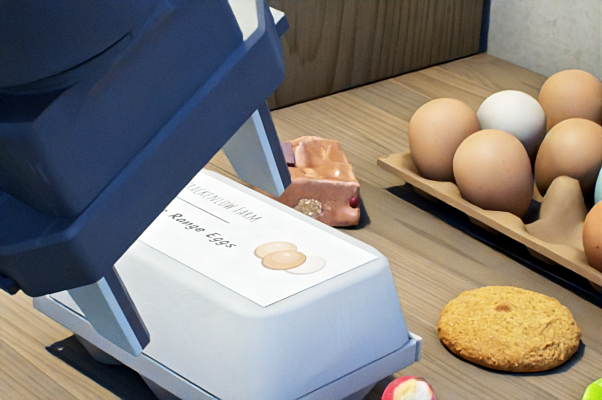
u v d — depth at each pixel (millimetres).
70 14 422
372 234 920
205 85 496
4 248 478
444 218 942
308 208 917
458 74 1156
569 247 867
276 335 684
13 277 490
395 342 735
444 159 941
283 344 686
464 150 909
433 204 959
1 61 429
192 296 700
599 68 1123
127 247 495
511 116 953
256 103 516
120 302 525
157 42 474
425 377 783
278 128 1053
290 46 1068
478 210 905
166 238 737
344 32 1096
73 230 476
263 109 539
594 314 846
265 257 724
